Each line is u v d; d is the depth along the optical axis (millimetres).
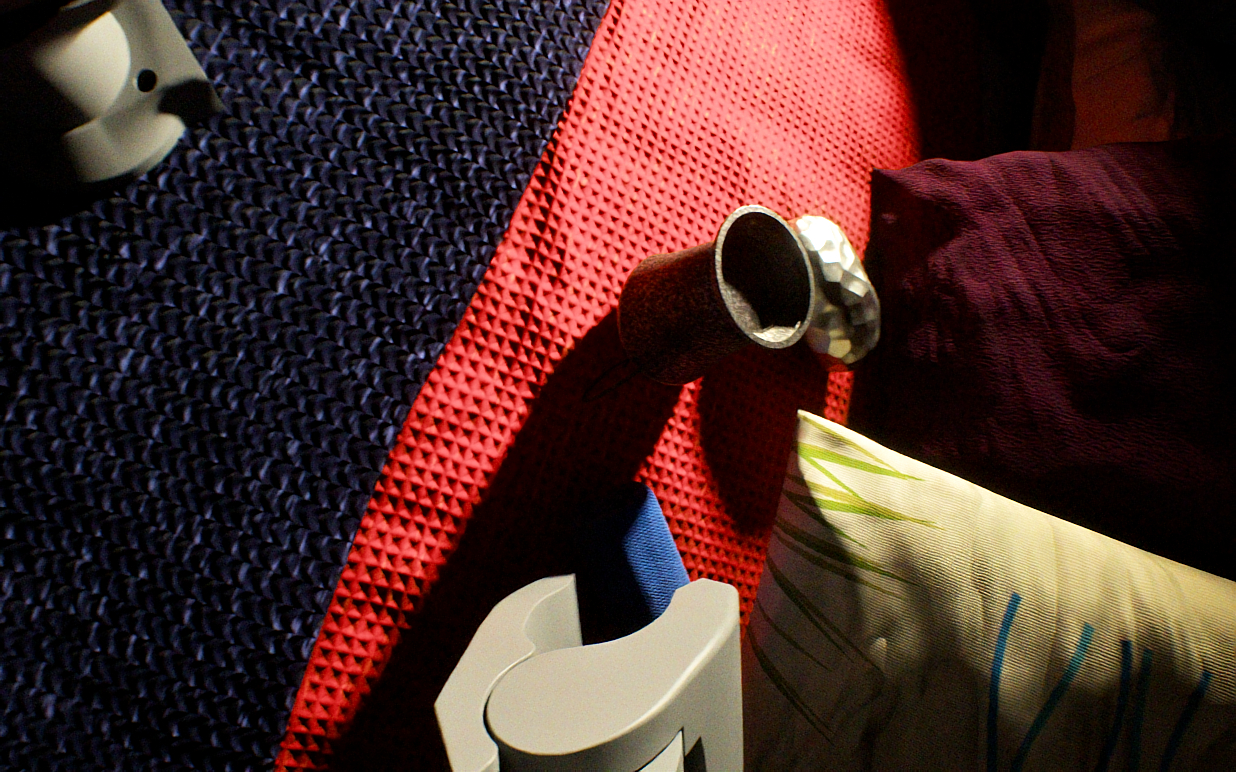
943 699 228
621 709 121
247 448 236
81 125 194
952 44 524
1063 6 517
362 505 255
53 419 203
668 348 261
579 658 144
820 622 261
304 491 244
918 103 484
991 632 227
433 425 282
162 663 215
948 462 340
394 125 272
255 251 243
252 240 242
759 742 267
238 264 239
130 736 207
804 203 410
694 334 265
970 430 334
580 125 332
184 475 225
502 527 296
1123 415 282
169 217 227
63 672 199
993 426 324
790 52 418
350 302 258
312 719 252
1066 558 235
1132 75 425
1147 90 411
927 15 506
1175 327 276
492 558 293
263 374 241
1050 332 314
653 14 364
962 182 382
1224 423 257
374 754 264
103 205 214
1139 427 276
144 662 212
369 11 269
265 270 244
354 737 260
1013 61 699
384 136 270
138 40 201
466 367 291
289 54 251
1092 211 316
